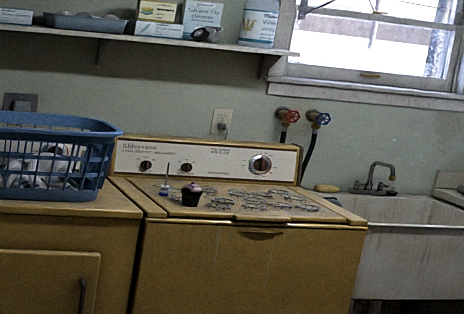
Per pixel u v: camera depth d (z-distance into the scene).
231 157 3.495
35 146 3.270
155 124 3.609
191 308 2.963
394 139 3.926
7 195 2.776
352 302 3.395
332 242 3.052
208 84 3.632
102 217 2.810
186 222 2.887
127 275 2.889
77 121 3.112
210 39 3.370
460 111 3.974
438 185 4.020
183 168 3.425
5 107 3.421
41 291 2.782
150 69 3.551
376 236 3.337
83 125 3.113
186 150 3.440
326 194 3.789
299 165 3.576
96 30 3.253
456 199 3.864
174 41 3.294
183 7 3.476
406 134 3.937
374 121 3.878
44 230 2.777
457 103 3.960
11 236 2.752
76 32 3.186
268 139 3.760
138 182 3.286
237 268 2.975
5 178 2.764
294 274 3.040
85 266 2.804
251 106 3.705
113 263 2.866
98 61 3.458
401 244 3.378
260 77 3.664
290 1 3.632
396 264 3.398
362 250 3.346
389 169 3.953
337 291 3.103
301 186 3.852
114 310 2.904
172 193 3.160
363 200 3.840
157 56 3.547
